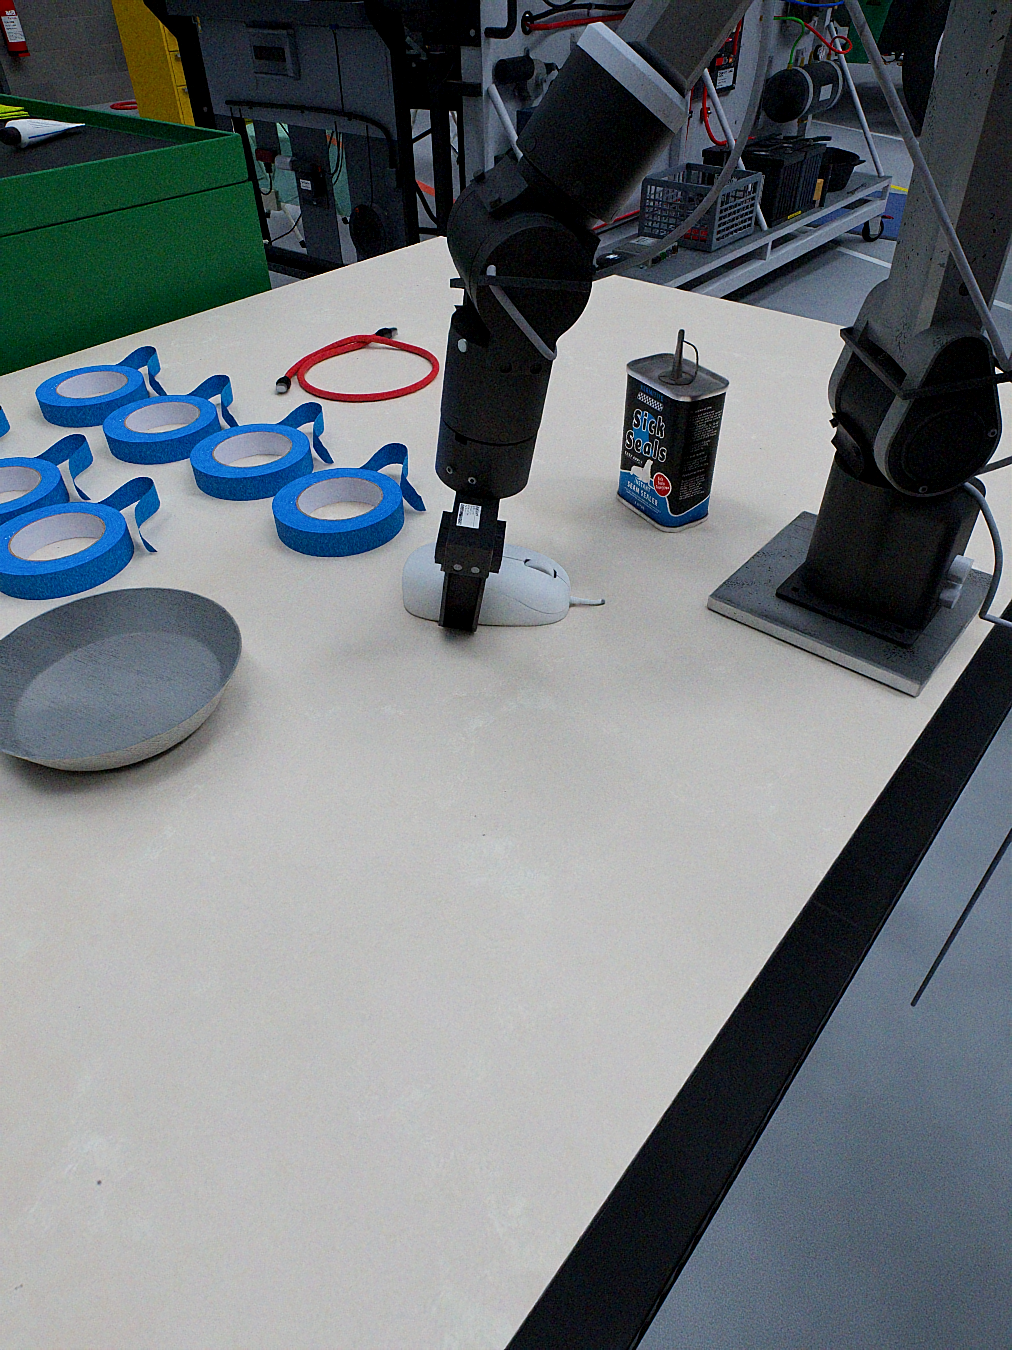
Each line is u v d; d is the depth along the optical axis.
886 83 0.360
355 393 0.862
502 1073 0.349
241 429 0.756
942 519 0.491
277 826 0.447
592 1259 0.303
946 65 0.400
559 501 0.694
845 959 0.389
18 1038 0.364
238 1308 0.291
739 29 3.154
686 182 3.190
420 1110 0.339
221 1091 0.346
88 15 7.259
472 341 0.443
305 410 0.785
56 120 1.258
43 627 0.529
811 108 3.505
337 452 0.765
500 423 0.469
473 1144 0.329
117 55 7.546
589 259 0.405
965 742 0.489
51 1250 0.305
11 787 0.471
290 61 2.647
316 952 0.392
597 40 0.366
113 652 0.538
